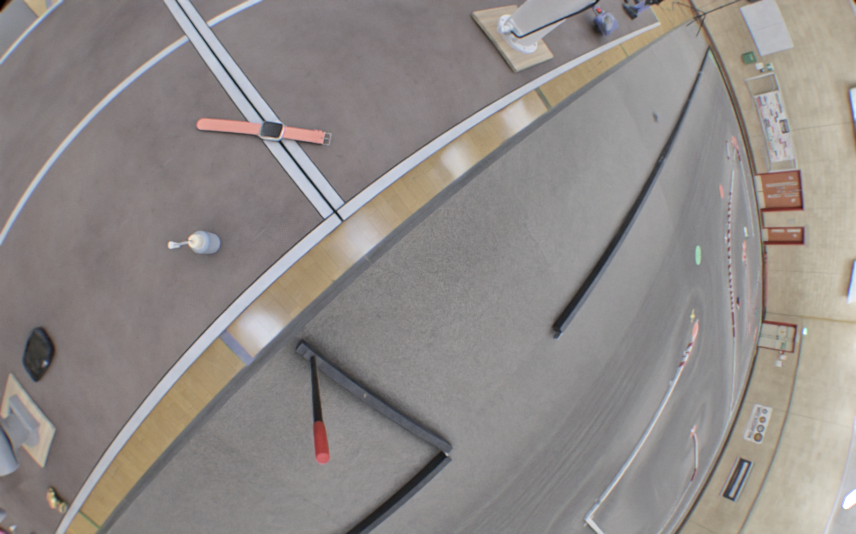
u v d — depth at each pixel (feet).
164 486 2.849
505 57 1.897
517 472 5.709
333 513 4.065
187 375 3.182
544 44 2.047
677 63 9.824
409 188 4.402
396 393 4.460
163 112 1.061
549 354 5.766
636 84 7.356
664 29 9.661
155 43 0.944
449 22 1.717
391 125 1.609
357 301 4.160
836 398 12.044
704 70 12.986
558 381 5.959
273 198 1.380
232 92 1.219
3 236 0.550
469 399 5.018
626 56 7.227
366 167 1.569
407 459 4.591
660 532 14.691
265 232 1.375
